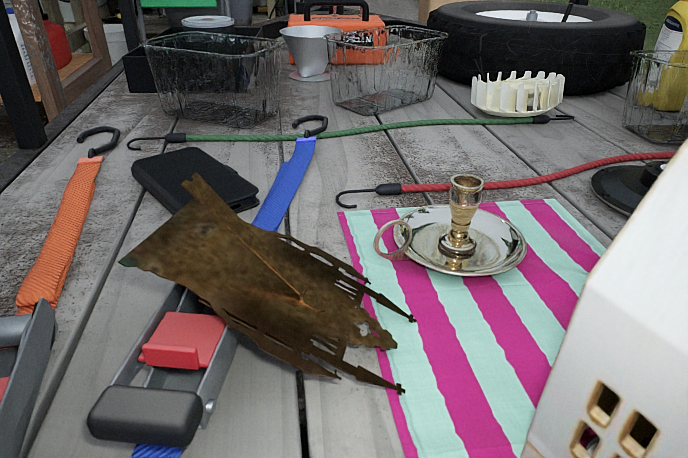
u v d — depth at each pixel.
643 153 0.605
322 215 0.477
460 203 0.391
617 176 0.523
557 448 0.226
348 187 0.531
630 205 0.479
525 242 0.412
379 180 0.547
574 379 0.207
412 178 0.554
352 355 0.320
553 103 0.707
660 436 0.177
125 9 1.055
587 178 0.559
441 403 0.286
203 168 0.529
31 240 0.432
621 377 0.186
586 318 0.194
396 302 0.363
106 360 0.313
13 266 0.398
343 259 0.413
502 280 0.388
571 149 0.634
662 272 0.171
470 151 0.624
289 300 0.304
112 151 0.608
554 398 0.221
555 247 0.431
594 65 0.802
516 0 1.084
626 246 0.182
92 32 2.022
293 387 0.297
